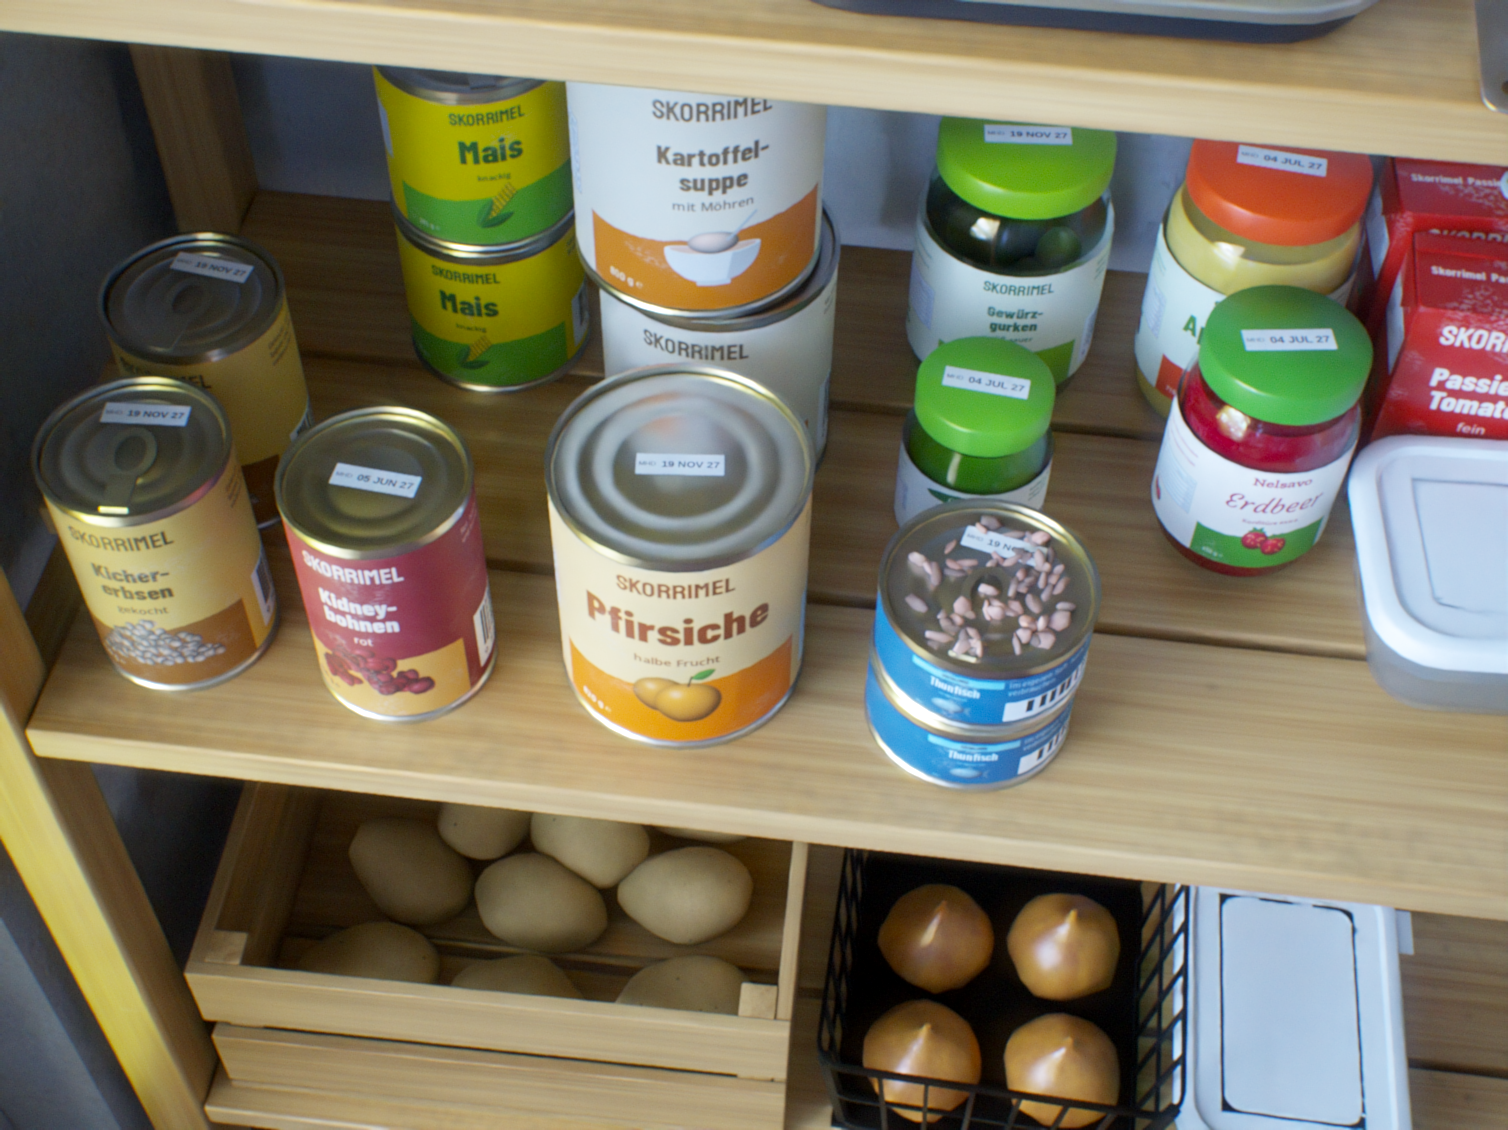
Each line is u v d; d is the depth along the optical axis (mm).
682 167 717
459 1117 1066
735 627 735
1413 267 799
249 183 991
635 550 706
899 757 782
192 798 1163
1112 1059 1053
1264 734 799
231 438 744
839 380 921
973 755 759
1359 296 879
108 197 953
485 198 822
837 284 962
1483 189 829
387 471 738
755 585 723
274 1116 1065
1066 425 909
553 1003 968
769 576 725
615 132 716
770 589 732
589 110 720
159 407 756
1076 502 876
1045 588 745
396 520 723
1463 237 810
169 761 792
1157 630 835
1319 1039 1043
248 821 1033
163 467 737
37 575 917
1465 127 488
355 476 735
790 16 500
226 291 797
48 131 880
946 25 499
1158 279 859
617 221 749
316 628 769
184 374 778
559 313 891
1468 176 834
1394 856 764
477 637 784
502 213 830
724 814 774
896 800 776
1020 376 796
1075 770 786
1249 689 813
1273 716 805
